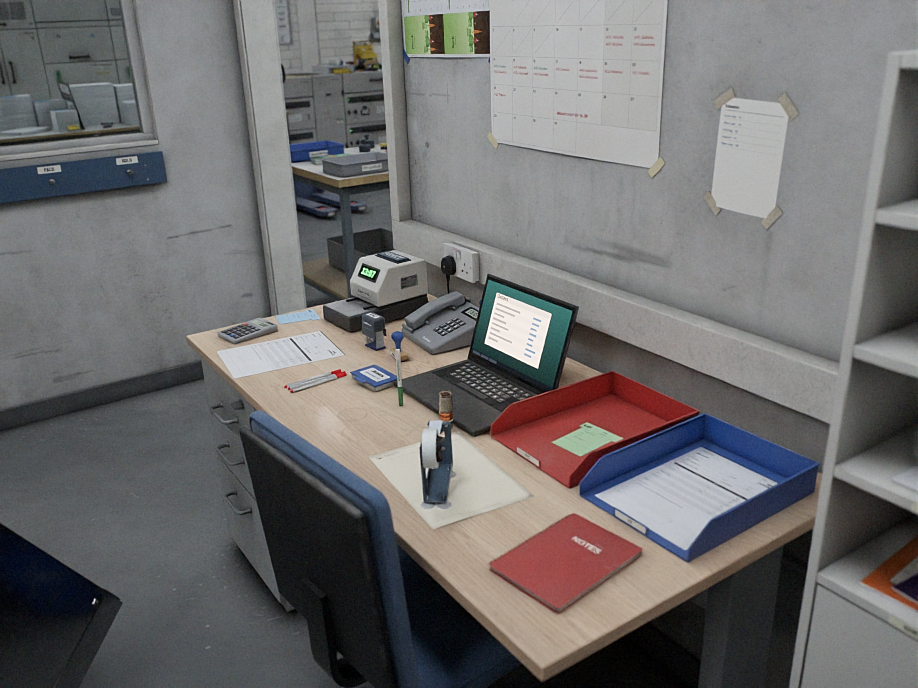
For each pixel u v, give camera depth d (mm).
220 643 2243
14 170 3197
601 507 1470
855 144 1374
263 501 1551
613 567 1298
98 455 3252
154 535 2729
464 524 1441
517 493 1528
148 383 3776
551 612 1223
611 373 1877
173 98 3479
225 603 2397
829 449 1128
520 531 1416
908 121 976
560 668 1143
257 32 3494
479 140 2254
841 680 1205
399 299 2401
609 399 1874
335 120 9235
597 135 1867
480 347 2052
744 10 1487
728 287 1665
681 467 1586
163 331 3753
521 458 1648
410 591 1705
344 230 4106
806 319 1531
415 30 2384
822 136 1420
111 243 3513
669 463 1602
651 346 1817
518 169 2142
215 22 3482
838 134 1395
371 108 9437
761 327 1620
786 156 1486
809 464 1489
